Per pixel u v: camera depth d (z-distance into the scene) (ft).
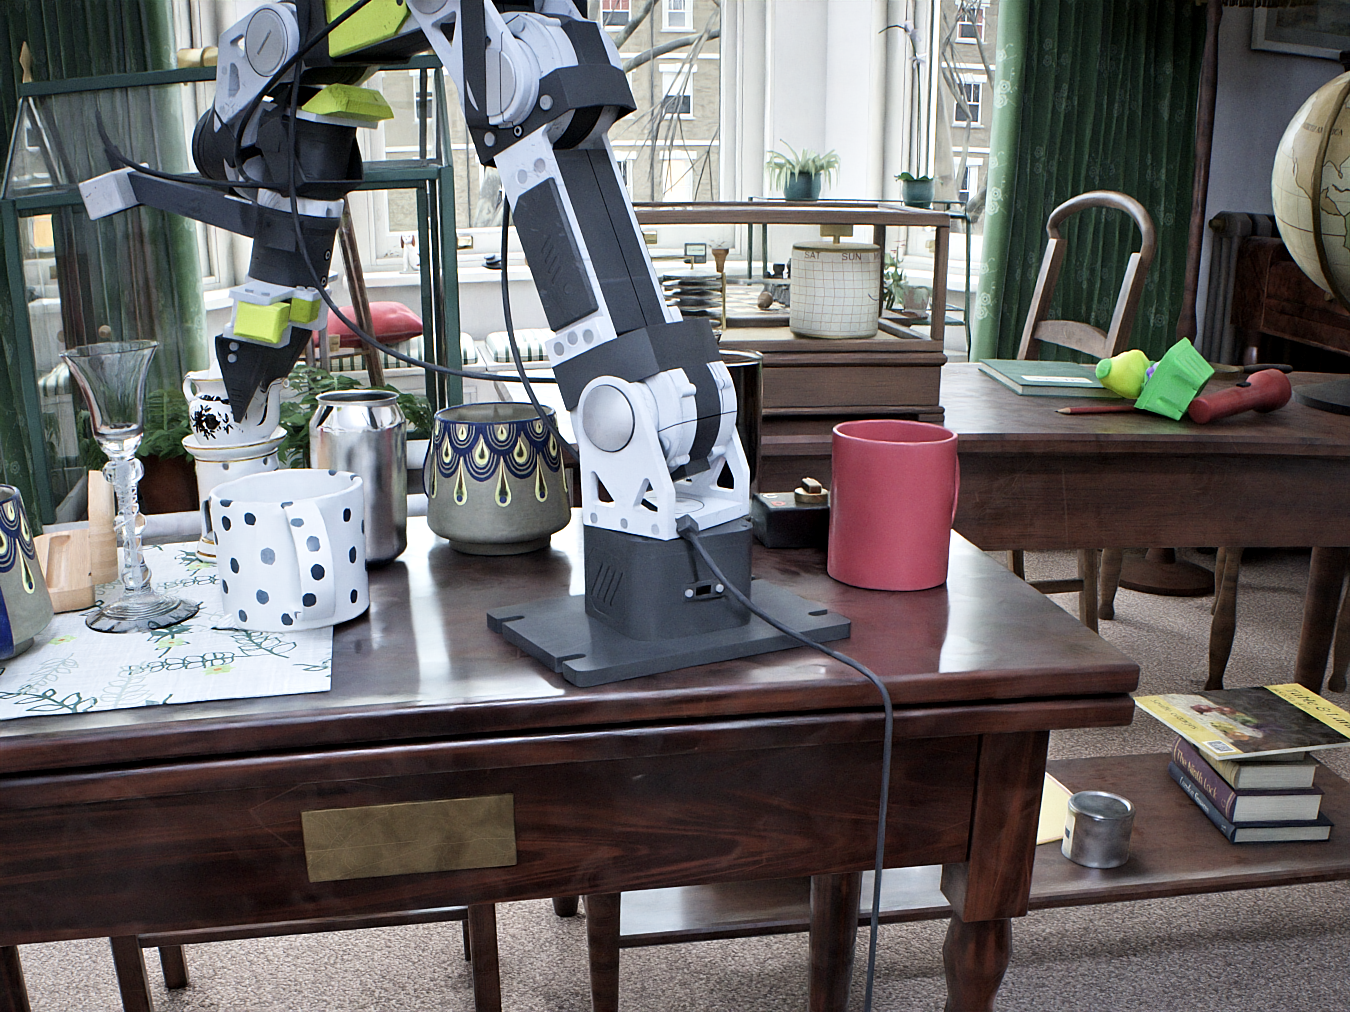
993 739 2.864
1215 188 11.574
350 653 2.779
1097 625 10.046
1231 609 9.089
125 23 9.403
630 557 2.663
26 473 10.982
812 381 4.738
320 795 2.694
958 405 5.162
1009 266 11.492
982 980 3.146
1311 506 5.101
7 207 4.030
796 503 3.395
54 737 2.439
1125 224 11.319
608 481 2.660
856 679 2.643
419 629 2.899
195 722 2.481
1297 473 5.029
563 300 2.590
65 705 2.554
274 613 2.856
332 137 2.907
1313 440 4.884
